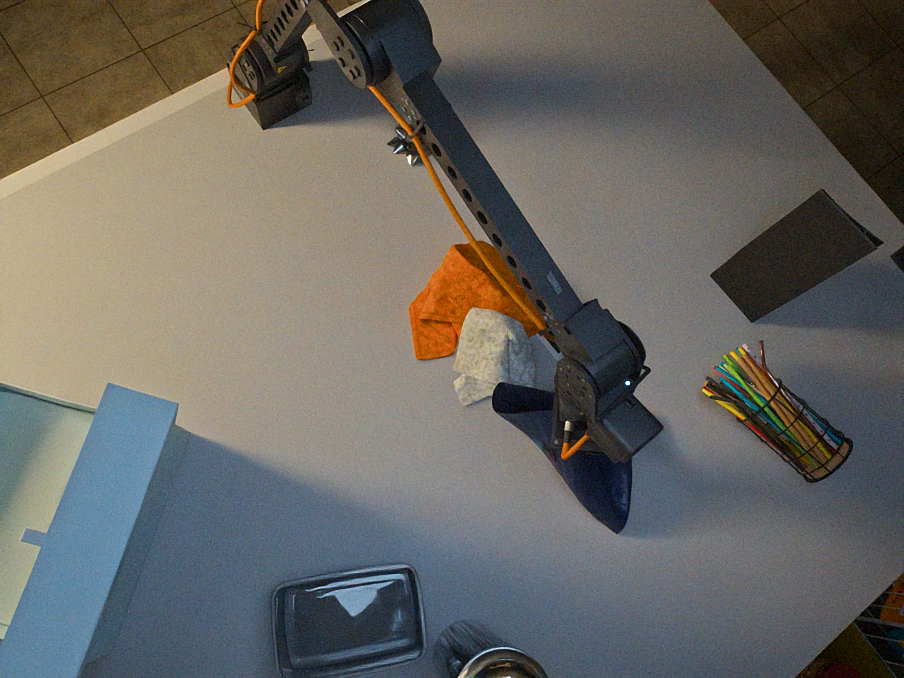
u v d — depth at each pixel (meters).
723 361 1.132
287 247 1.089
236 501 0.982
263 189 1.109
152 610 0.933
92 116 2.033
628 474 1.038
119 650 0.916
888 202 2.304
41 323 1.012
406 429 1.038
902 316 1.195
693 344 1.133
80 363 1.004
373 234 1.113
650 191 1.197
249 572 0.960
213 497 0.980
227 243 1.079
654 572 1.029
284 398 1.028
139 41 2.114
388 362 1.062
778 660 1.019
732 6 2.436
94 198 1.071
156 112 1.124
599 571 1.020
